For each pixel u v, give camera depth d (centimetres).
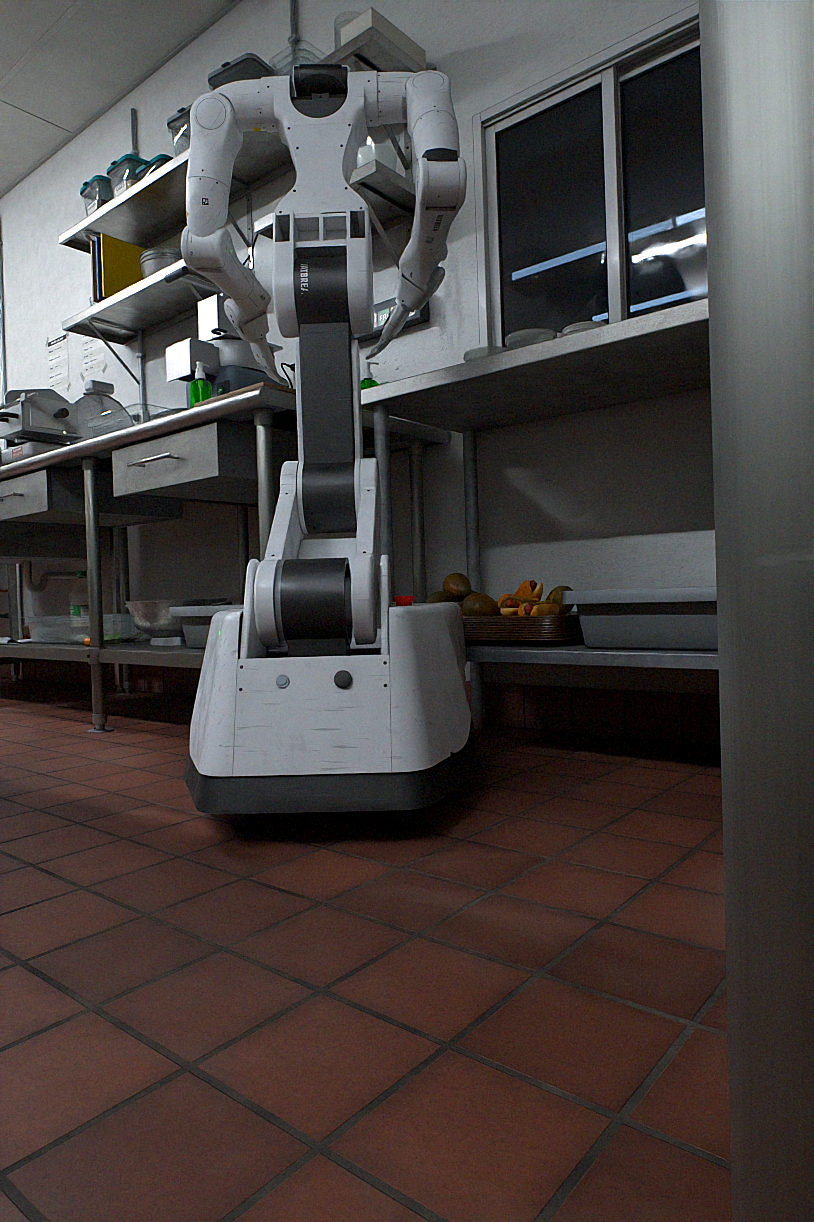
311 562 133.5
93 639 242.1
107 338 345.8
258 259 292.2
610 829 127.4
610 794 149.1
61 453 240.0
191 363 243.6
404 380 184.7
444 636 145.0
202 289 299.9
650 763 174.3
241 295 190.7
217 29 303.9
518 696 224.2
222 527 311.0
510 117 223.3
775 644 6.0
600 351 156.1
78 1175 53.5
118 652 233.8
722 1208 48.9
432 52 237.6
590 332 153.9
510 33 219.9
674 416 193.3
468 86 229.5
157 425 206.2
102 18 300.5
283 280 155.3
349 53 219.7
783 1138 6.1
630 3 197.2
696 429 190.0
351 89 162.3
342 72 166.2
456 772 135.4
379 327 248.1
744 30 6.1
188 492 230.7
